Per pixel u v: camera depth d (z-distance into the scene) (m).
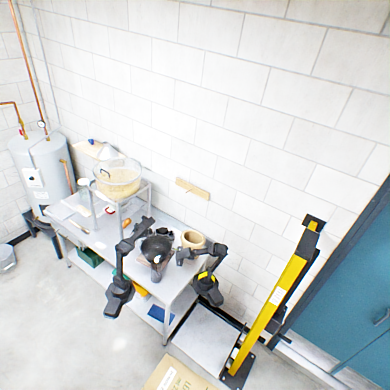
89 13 1.773
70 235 2.279
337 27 1.077
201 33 1.407
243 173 1.698
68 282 2.819
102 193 1.882
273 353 2.488
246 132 1.543
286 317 2.144
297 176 1.496
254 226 1.868
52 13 1.973
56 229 2.417
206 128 1.690
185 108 1.707
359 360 2.089
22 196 2.928
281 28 1.189
